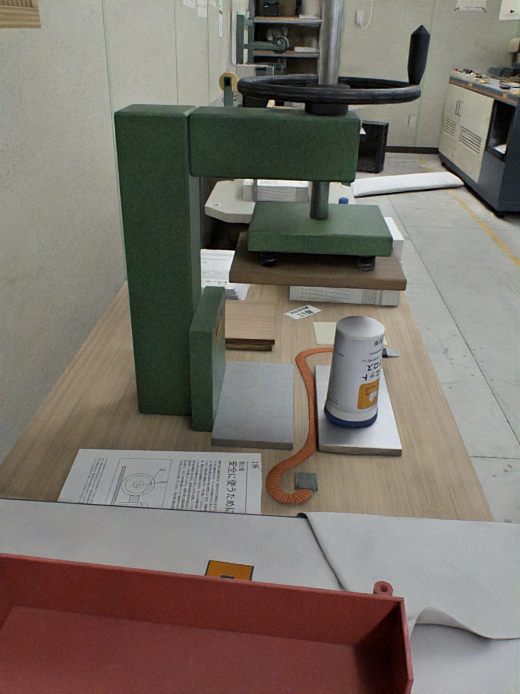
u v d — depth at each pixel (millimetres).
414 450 945
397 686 396
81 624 455
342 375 938
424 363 1195
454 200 4906
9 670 420
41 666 424
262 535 545
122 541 535
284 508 824
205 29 2916
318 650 440
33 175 1051
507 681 426
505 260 3625
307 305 1433
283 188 1966
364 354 911
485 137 4715
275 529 552
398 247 1387
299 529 553
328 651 440
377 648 441
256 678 420
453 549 531
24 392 1060
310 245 820
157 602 445
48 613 463
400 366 1182
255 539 541
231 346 1228
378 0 6096
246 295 1479
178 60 2289
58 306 1200
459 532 544
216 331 942
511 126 4217
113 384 1099
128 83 1620
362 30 6235
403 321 1367
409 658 376
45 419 997
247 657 434
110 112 1475
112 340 1252
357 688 415
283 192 1972
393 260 892
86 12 1270
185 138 798
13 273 994
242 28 3928
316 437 965
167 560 517
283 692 411
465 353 2554
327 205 871
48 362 1163
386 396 1054
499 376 2388
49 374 1171
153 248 873
